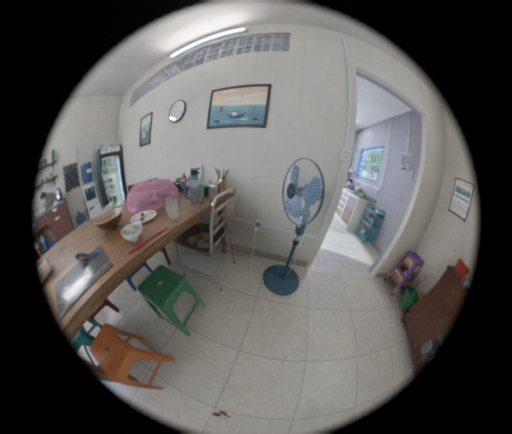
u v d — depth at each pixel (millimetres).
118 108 910
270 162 1003
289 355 535
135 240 396
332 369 362
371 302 844
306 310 885
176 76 681
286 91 677
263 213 1232
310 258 1318
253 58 531
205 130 994
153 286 495
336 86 520
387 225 1567
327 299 976
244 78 674
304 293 1054
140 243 388
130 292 682
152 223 545
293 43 338
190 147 1109
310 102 677
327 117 699
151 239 435
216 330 675
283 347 596
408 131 730
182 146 1123
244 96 765
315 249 1251
